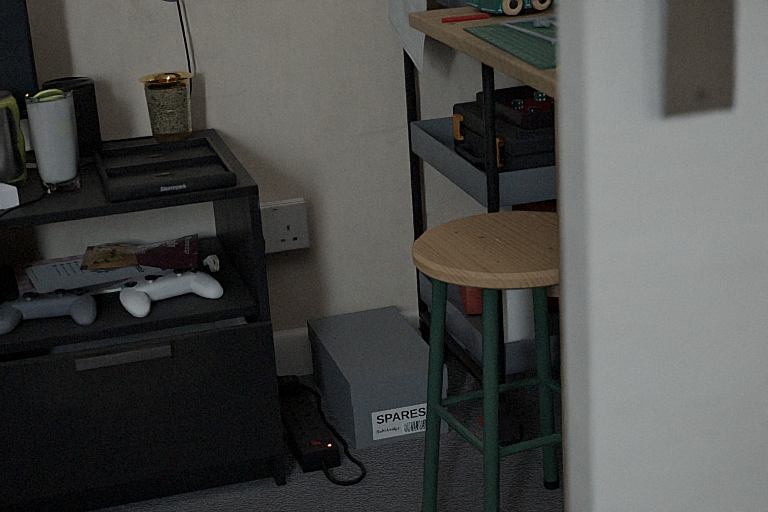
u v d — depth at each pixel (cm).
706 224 73.5
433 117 262.5
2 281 237.1
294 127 255.7
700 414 77.0
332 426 245.3
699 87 70.4
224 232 242.8
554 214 203.9
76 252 251.4
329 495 223.3
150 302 219.0
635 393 75.4
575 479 78.7
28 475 212.8
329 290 266.9
